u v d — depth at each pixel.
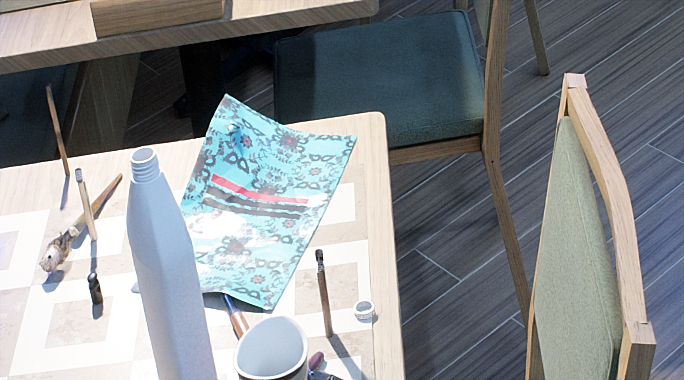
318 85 2.493
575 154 1.565
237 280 1.555
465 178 3.069
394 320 1.472
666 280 2.691
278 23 2.085
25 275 1.632
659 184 2.944
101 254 1.643
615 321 1.331
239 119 1.738
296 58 2.588
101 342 1.511
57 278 1.617
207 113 2.509
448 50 2.534
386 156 1.720
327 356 1.439
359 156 1.729
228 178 1.698
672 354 2.523
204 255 1.609
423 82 2.462
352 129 1.780
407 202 3.030
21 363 1.502
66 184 1.782
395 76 2.509
